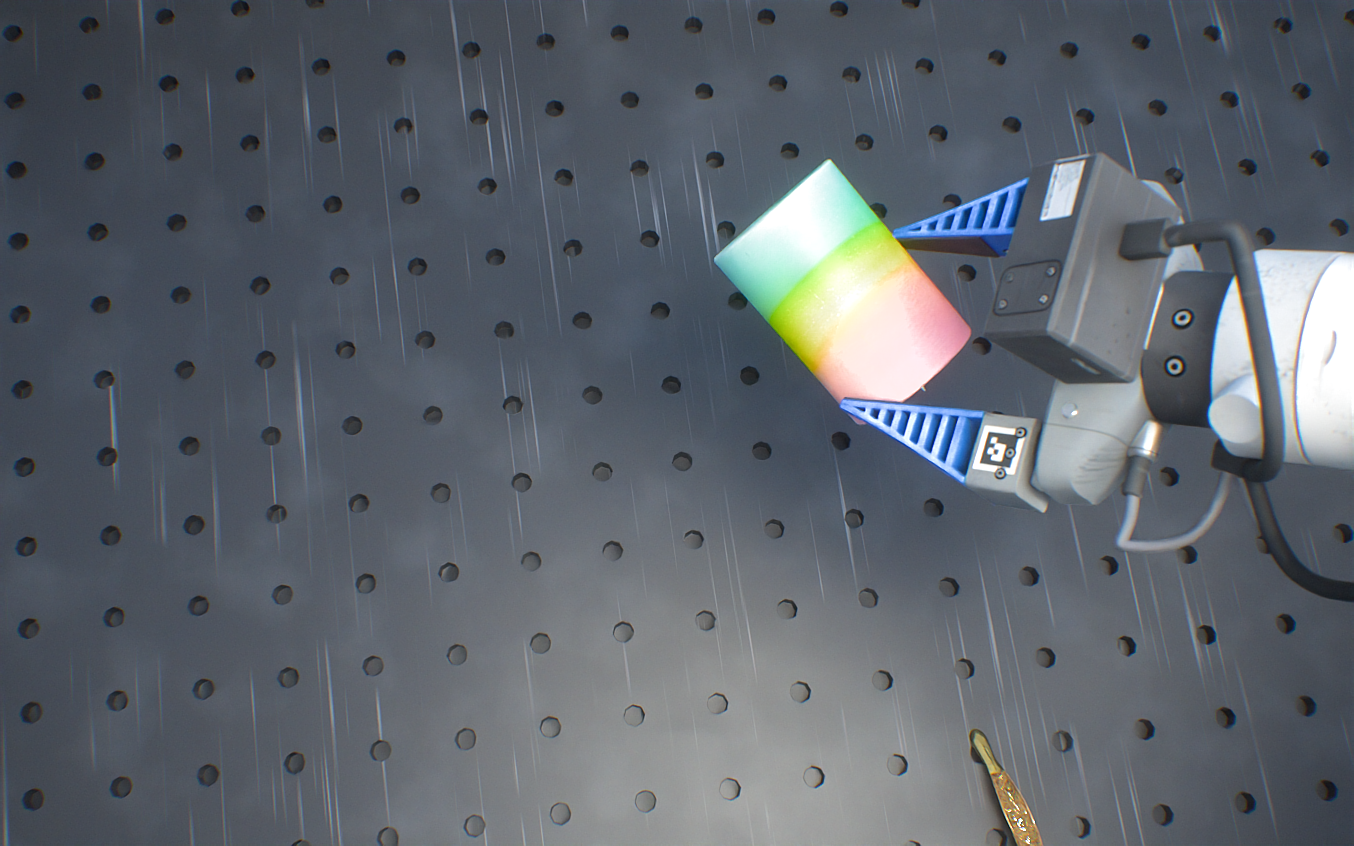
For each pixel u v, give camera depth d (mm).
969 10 988
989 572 888
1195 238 450
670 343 921
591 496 894
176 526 882
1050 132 966
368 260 930
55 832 834
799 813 848
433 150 951
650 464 900
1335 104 977
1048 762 859
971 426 568
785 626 876
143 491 887
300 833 838
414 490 892
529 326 921
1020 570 901
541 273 930
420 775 848
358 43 969
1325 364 462
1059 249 470
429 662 865
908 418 593
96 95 967
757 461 902
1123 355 479
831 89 970
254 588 873
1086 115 979
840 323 606
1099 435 521
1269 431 454
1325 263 479
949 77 974
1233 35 988
